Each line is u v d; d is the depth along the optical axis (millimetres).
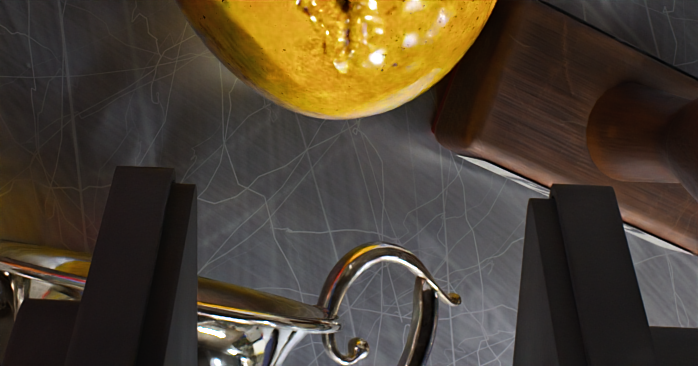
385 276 312
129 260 138
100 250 139
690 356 140
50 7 285
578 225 143
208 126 297
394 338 313
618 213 145
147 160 293
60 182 286
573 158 308
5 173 282
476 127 300
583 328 130
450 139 304
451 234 317
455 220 318
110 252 139
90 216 289
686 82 318
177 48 294
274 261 303
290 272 304
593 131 307
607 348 128
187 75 295
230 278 299
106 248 139
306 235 305
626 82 312
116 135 290
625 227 321
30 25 283
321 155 306
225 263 299
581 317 131
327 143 306
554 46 305
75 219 288
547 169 305
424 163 315
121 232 141
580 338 131
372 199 310
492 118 300
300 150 304
